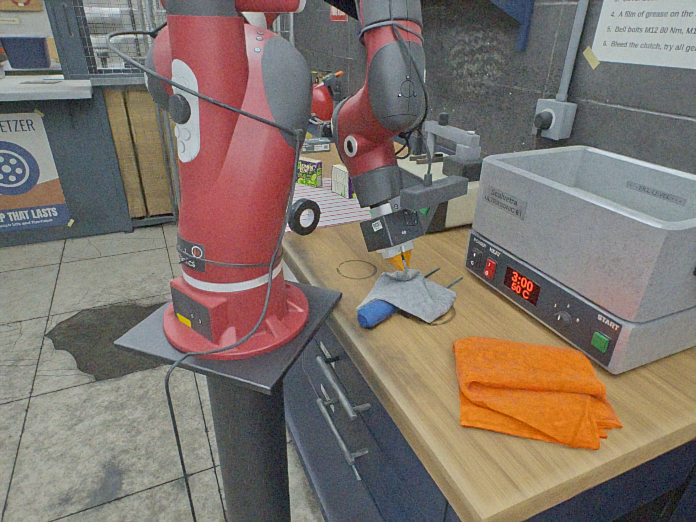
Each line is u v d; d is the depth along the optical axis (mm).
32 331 2168
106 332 2177
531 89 1190
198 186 539
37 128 2725
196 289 598
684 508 933
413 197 637
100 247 2963
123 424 1684
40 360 1988
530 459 505
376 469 778
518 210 712
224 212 545
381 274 816
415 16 608
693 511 917
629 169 772
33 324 2217
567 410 536
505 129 1298
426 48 1570
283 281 658
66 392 1822
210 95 498
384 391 607
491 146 1361
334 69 2292
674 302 584
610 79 992
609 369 611
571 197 619
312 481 1264
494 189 753
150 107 2929
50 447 1591
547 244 671
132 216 3202
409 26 606
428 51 1562
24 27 6040
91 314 2306
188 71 491
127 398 1799
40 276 2623
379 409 720
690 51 844
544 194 660
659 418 561
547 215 662
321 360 844
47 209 2931
